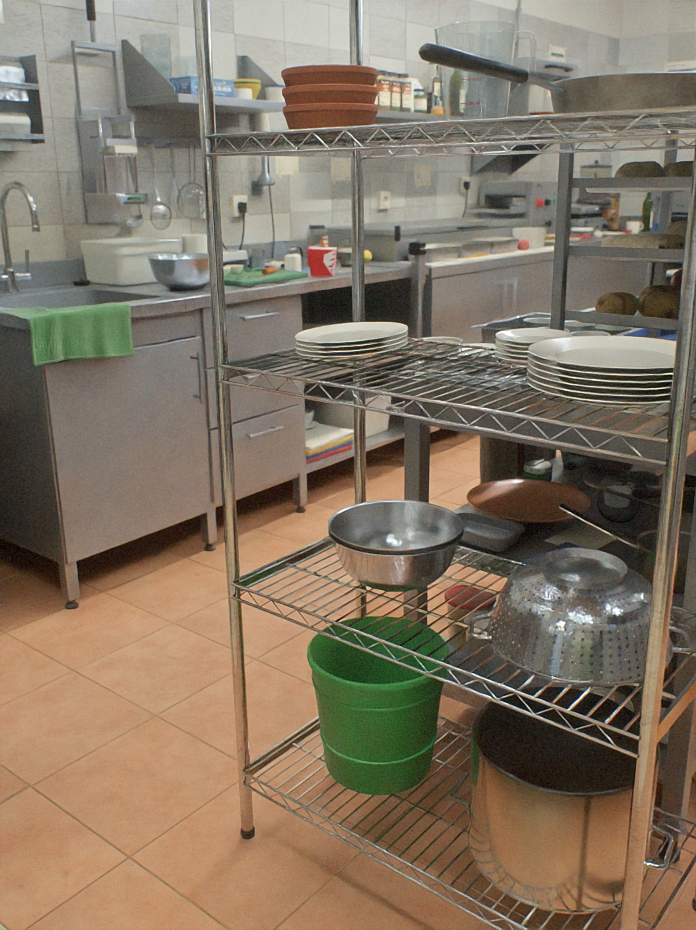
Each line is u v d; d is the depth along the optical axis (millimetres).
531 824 1361
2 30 2929
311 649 1689
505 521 1883
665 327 1457
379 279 3584
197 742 2090
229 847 1759
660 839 1769
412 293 3861
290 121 1379
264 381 3206
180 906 1617
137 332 2747
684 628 1565
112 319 2619
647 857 1448
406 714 1595
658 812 1841
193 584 2911
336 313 4253
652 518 1999
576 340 1321
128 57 3268
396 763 1628
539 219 5131
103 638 2572
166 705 2239
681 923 1567
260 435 3177
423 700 1603
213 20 3580
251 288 3062
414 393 1783
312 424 3840
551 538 1892
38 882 1676
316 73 1322
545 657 1295
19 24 2969
